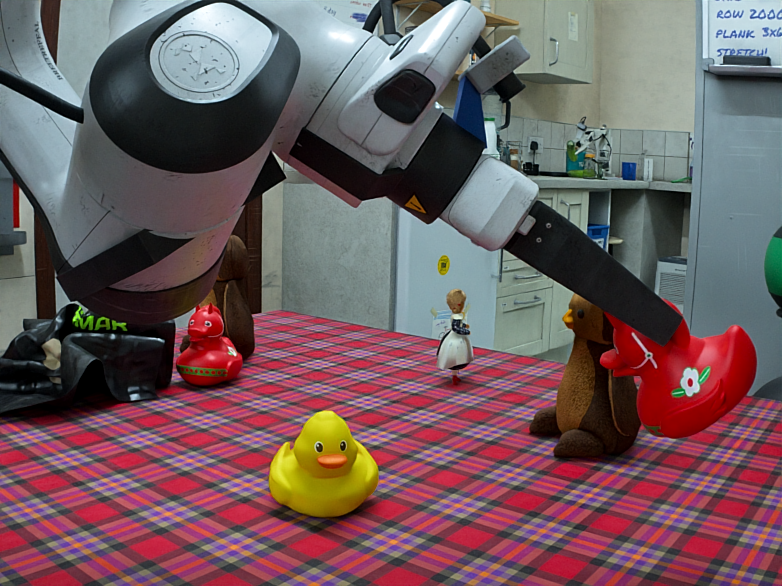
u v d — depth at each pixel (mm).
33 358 823
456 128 435
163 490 604
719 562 501
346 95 403
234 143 344
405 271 2712
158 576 471
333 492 562
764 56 1370
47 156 431
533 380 964
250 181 376
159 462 661
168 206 354
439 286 2848
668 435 459
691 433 453
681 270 4074
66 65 2381
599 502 609
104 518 545
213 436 734
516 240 421
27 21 438
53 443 684
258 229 2949
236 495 605
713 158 1511
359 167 413
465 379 962
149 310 424
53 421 742
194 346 885
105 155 337
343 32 416
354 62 406
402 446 730
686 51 4484
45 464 634
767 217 1451
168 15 347
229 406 826
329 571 494
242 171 358
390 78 381
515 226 404
